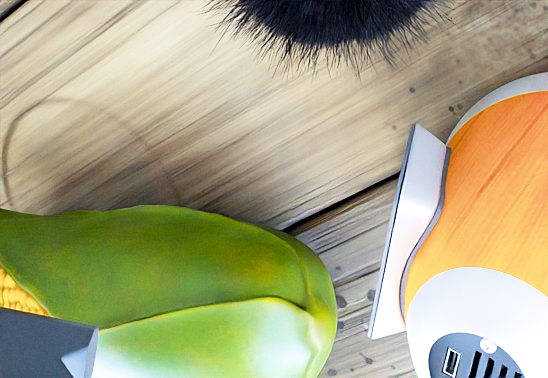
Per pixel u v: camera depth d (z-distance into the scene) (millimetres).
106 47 393
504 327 266
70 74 405
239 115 379
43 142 425
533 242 273
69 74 406
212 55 374
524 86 312
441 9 331
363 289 386
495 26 326
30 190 439
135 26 384
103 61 396
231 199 396
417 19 336
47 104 416
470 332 269
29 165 434
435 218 294
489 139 301
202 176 397
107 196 422
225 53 372
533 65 325
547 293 267
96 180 421
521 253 272
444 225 289
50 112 417
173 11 374
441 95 342
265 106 373
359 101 356
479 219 282
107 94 401
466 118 326
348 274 386
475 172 294
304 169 377
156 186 409
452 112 343
